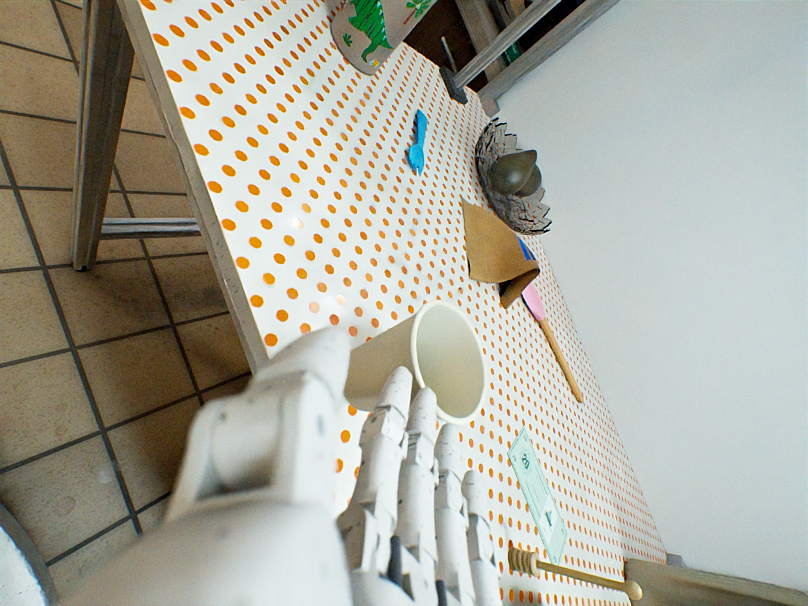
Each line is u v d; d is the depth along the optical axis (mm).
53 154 813
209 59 249
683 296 616
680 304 621
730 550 654
